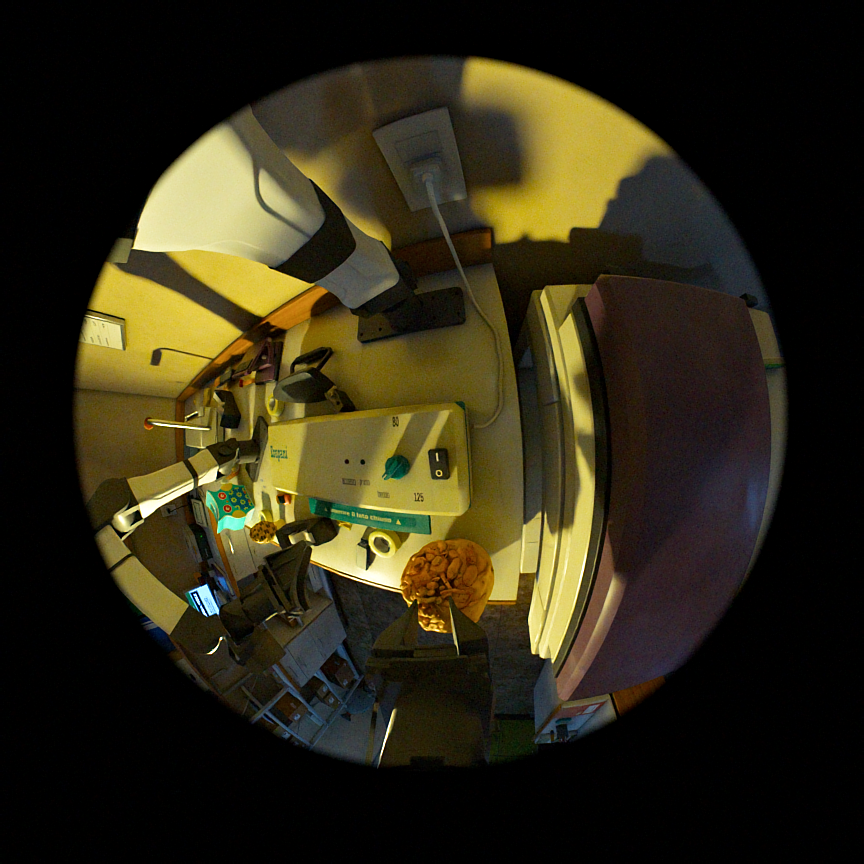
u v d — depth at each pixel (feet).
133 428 1.545
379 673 0.204
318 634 3.264
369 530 1.079
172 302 0.623
